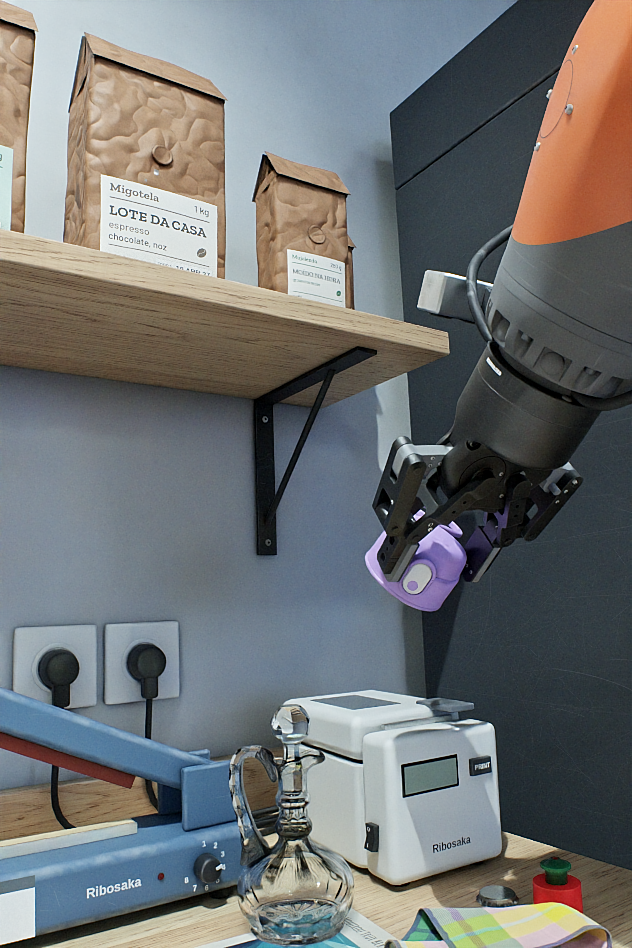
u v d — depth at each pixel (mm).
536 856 596
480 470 422
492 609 798
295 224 709
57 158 783
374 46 1110
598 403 363
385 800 545
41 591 701
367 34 1106
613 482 679
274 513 841
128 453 775
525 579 762
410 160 972
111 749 526
